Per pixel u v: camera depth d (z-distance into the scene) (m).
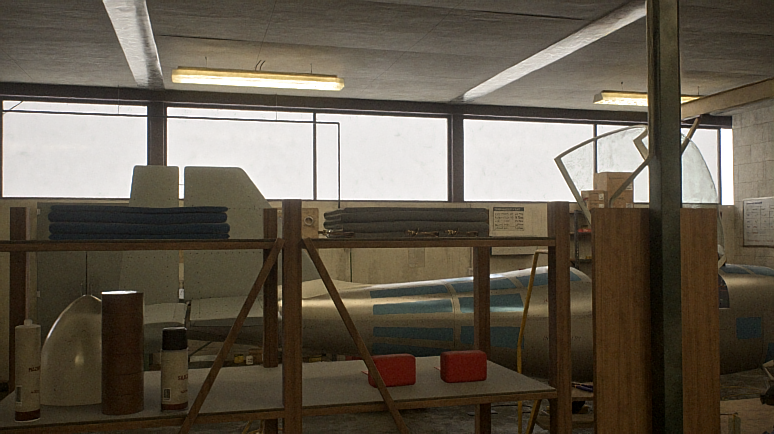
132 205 4.385
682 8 5.238
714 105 6.650
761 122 9.378
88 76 7.254
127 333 1.711
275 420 2.323
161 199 4.419
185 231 1.885
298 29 5.641
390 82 7.661
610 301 1.962
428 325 4.558
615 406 1.958
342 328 4.515
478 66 6.964
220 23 5.476
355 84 7.730
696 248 2.040
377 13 5.277
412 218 2.043
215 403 1.818
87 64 6.802
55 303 7.122
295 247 1.785
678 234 1.955
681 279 2.024
